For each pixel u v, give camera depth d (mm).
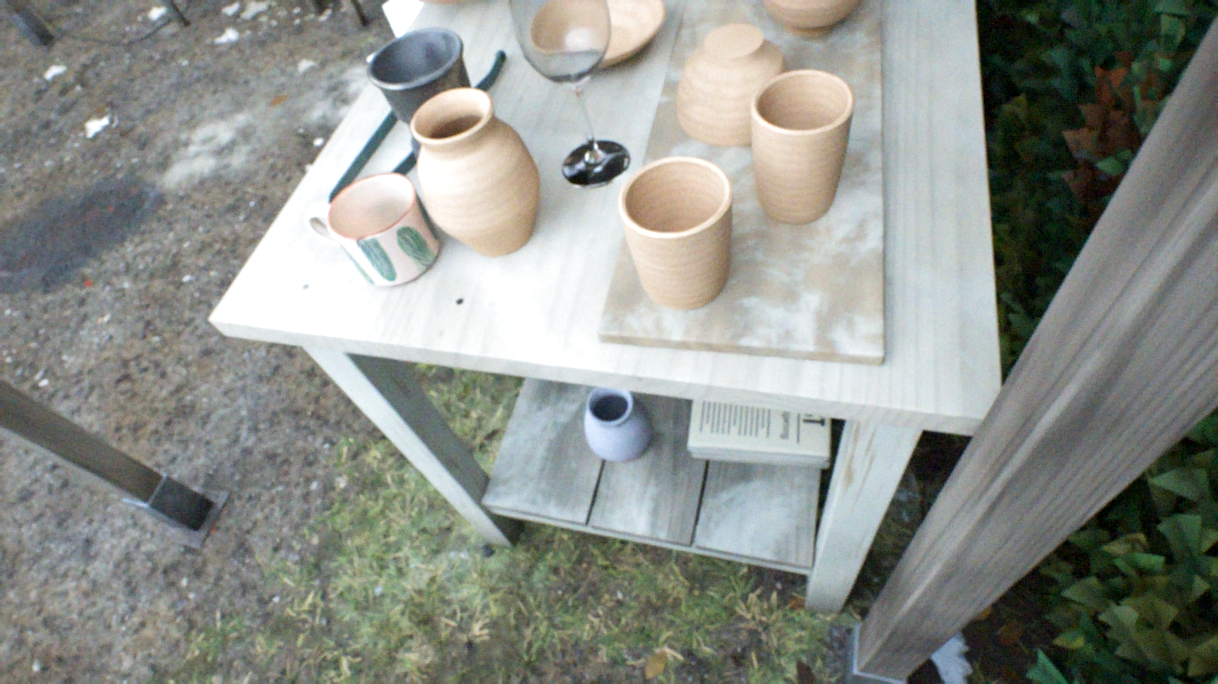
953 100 660
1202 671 517
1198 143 225
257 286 684
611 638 1154
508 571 1252
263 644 1252
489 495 1103
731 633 1126
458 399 1489
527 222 618
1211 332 261
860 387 505
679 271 503
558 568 1239
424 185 577
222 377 1648
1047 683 796
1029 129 1153
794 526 990
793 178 536
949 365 503
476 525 1202
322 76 2365
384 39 2434
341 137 806
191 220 2029
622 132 719
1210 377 282
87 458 1173
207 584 1341
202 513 1418
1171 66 668
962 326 519
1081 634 723
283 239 718
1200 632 700
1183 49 703
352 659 1209
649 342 552
